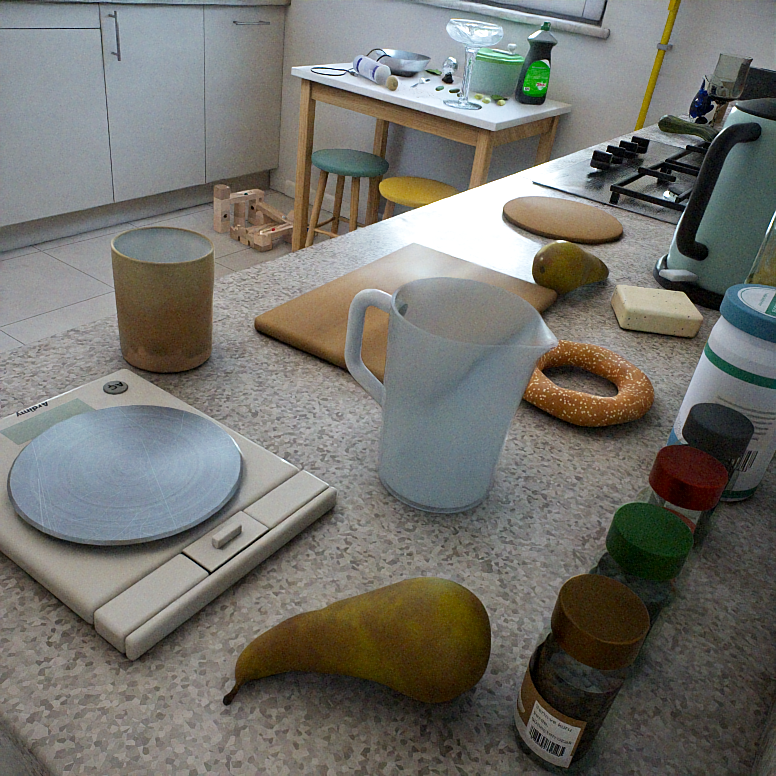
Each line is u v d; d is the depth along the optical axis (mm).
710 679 432
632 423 659
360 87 2663
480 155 2519
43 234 2983
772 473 620
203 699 381
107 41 2825
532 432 627
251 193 3370
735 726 408
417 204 2579
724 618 474
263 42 3448
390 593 385
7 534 438
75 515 445
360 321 541
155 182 3253
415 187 2705
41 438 502
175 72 3121
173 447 510
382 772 360
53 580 416
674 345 806
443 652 362
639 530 388
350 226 2931
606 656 327
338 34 3368
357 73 2870
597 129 2861
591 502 557
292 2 3448
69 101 2793
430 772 363
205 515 458
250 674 386
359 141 3510
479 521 523
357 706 388
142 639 391
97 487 468
